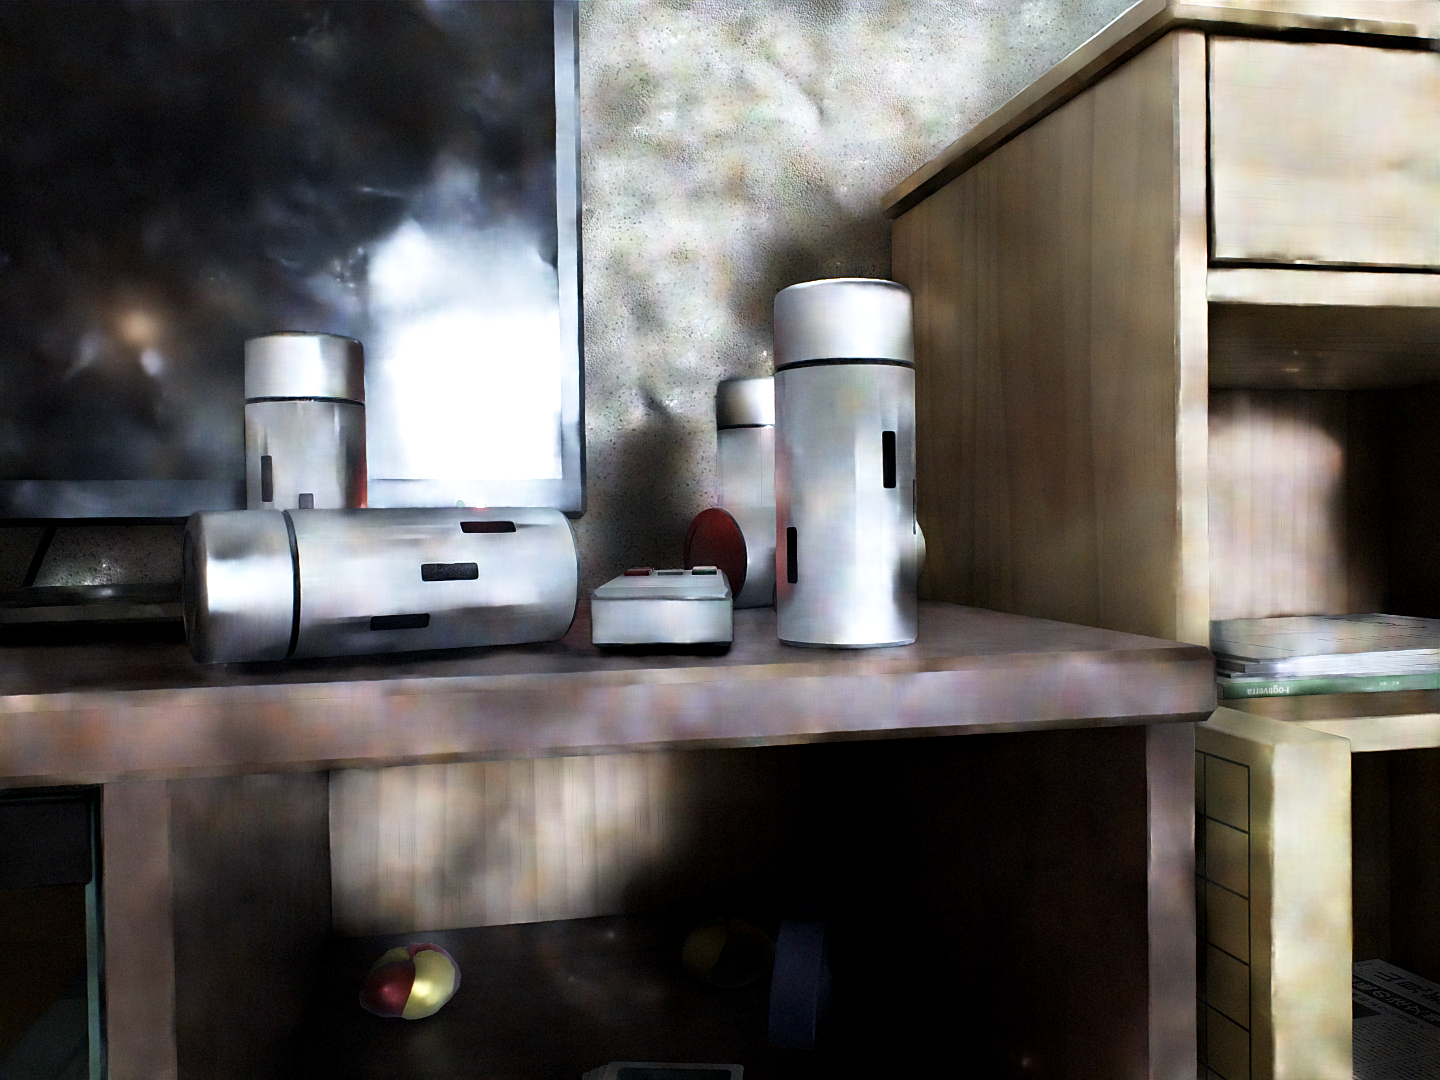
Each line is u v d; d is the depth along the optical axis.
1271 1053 0.386
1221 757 0.408
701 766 0.767
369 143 0.570
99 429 0.534
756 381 0.681
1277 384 0.859
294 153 0.559
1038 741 0.470
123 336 0.536
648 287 0.832
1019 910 0.489
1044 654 0.382
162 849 0.332
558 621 0.422
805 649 0.402
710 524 0.574
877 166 0.865
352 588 0.380
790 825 0.780
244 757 0.328
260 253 0.555
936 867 0.575
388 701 0.336
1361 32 0.516
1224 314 0.545
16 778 0.317
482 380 0.589
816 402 0.402
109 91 0.533
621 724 0.350
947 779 0.560
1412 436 0.895
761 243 0.848
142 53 0.537
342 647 0.390
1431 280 0.537
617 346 0.828
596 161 0.823
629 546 0.832
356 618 0.384
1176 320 0.508
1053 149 0.607
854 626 0.400
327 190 0.564
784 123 0.850
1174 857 0.398
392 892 0.728
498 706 0.343
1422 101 0.530
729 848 0.772
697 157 0.837
